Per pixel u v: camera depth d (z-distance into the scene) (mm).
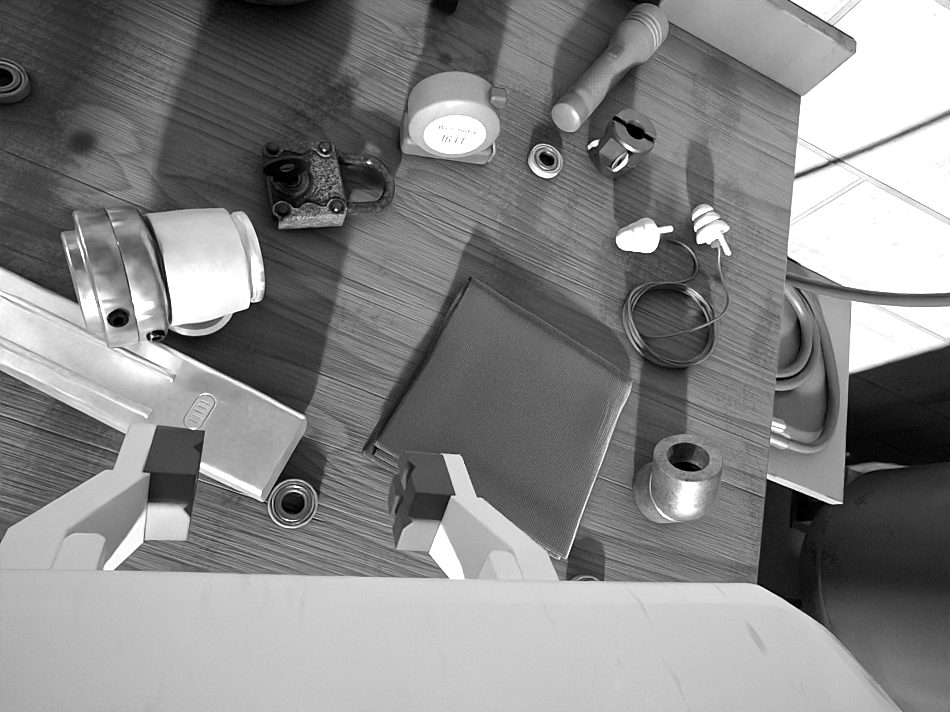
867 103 711
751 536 508
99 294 316
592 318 521
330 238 467
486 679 91
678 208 590
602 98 571
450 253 496
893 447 1513
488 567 123
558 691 93
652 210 578
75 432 376
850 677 110
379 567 409
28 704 70
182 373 373
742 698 102
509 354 479
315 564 397
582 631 104
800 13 628
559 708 90
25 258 395
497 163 537
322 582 97
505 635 98
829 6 627
